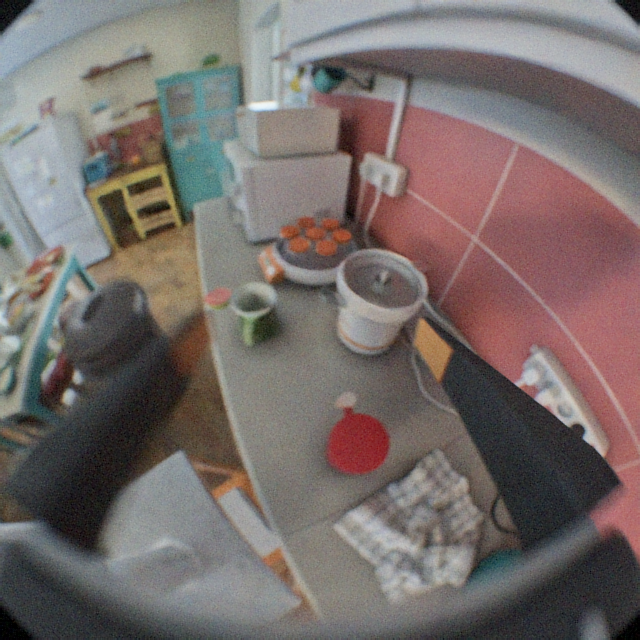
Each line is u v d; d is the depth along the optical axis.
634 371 0.183
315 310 0.604
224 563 0.313
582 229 0.235
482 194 0.396
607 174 0.162
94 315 0.763
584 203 0.216
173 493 0.389
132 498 0.357
